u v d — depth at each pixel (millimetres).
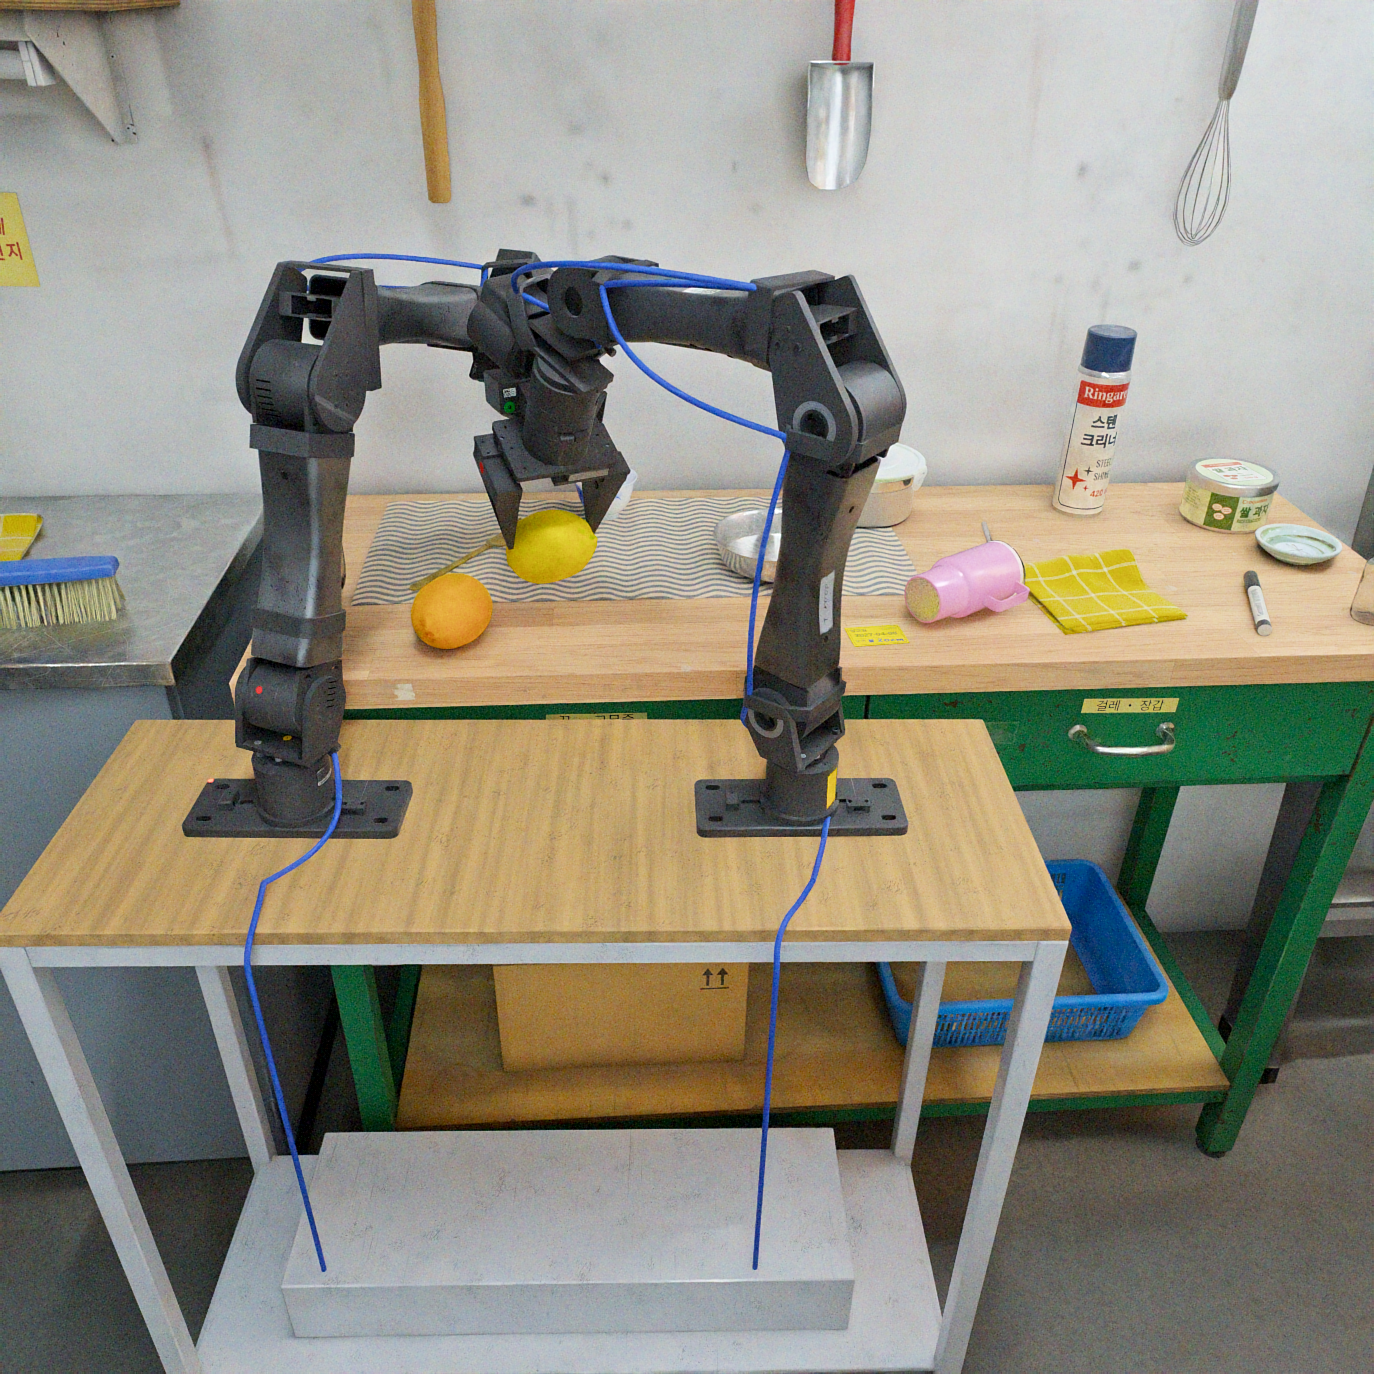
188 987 1422
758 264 1443
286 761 1003
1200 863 2029
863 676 1188
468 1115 1565
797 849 1015
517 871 985
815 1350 1316
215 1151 1583
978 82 1354
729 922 936
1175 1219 1625
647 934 931
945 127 1376
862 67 1314
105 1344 1459
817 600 930
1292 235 1472
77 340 1432
